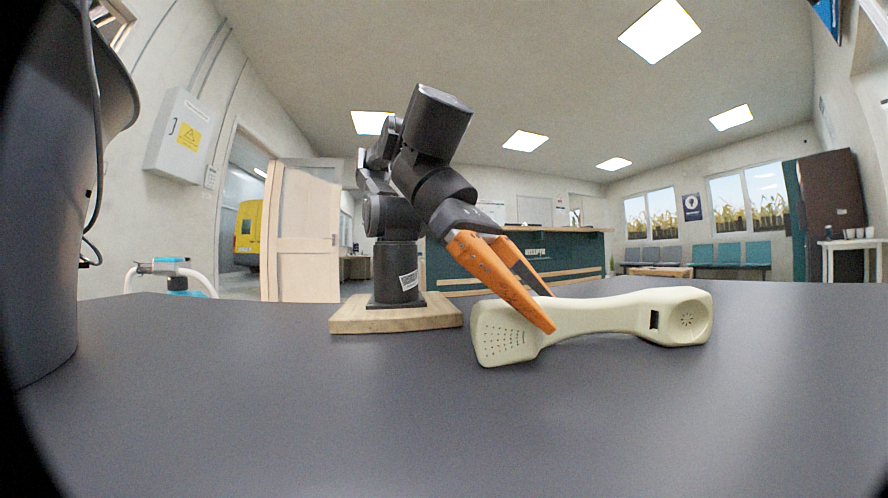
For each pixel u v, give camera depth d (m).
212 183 1.124
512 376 0.137
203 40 0.678
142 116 0.445
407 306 0.266
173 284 0.469
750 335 0.106
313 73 1.666
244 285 3.869
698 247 3.236
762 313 0.131
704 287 0.294
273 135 1.971
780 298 0.145
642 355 0.135
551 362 0.151
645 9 0.984
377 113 2.545
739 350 0.095
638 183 4.732
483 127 3.090
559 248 2.476
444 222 0.152
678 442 0.052
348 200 6.038
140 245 0.536
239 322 0.185
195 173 0.869
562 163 4.429
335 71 1.717
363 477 0.054
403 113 2.635
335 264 2.367
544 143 3.562
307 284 2.223
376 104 2.376
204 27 0.635
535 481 0.054
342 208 5.418
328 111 2.345
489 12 1.265
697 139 2.680
